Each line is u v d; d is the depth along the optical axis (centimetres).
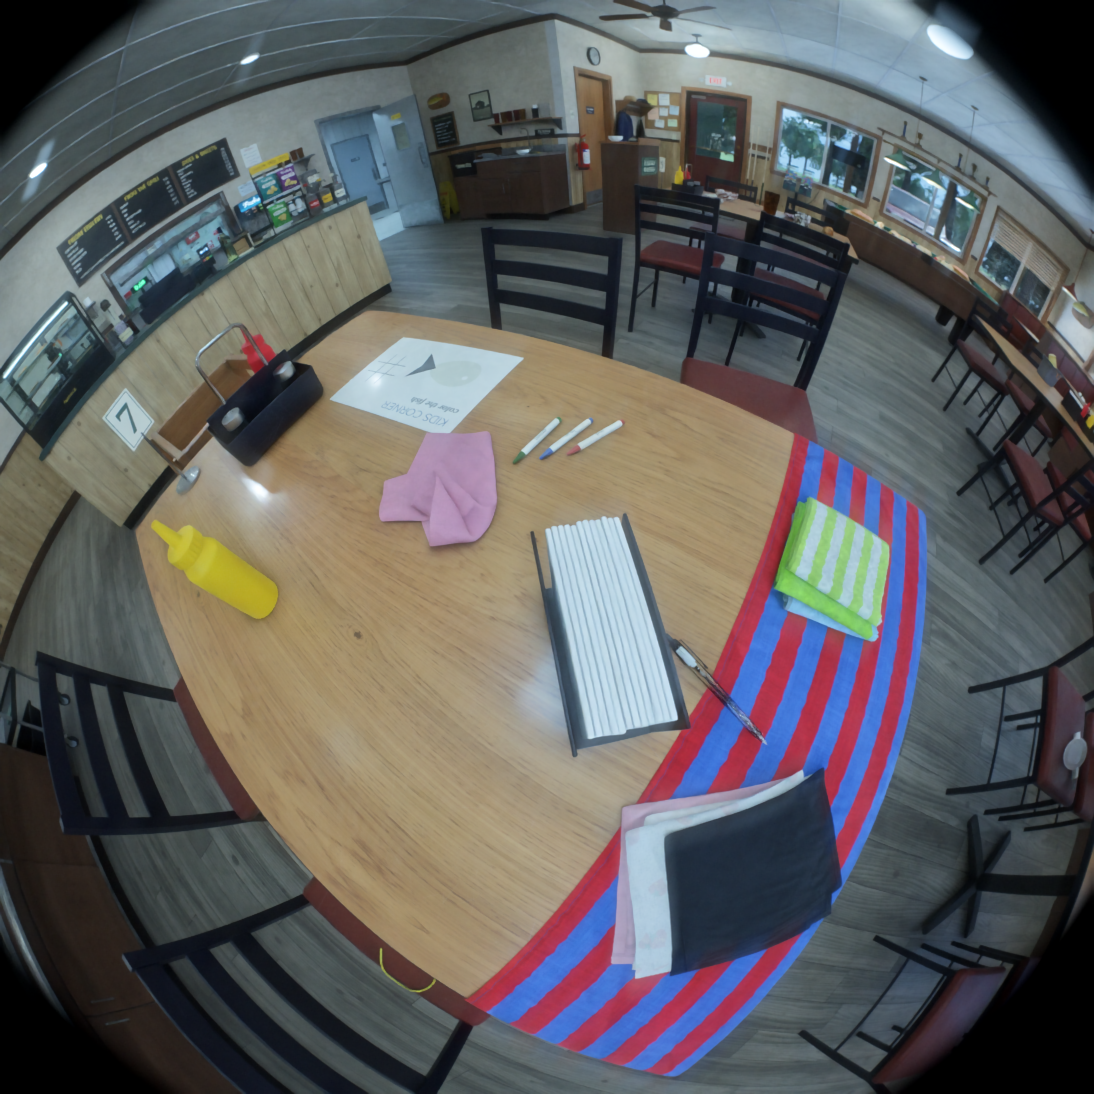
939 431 132.9
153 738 95.7
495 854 23.9
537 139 284.4
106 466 132.7
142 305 118.4
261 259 160.1
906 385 154.7
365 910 20.9
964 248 158.2
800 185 272.1
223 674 33.7
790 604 30.2
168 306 133.3
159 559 44.6
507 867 23.2
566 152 286.7
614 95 256.1
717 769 25.2
